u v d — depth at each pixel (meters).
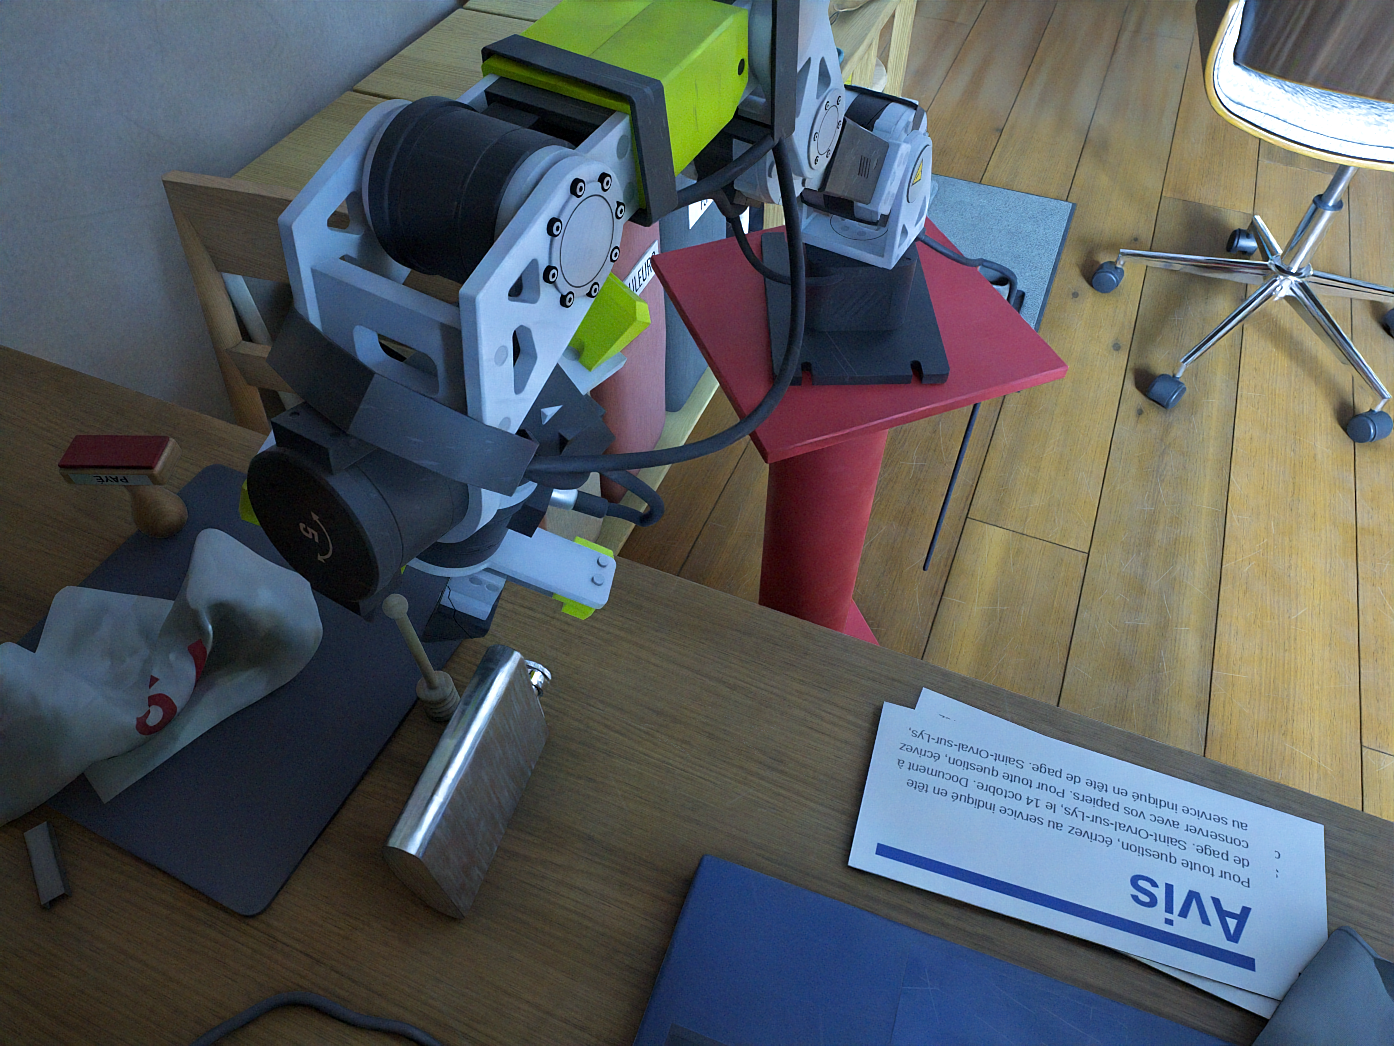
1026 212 2.135
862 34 1.705
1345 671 1.388
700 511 1.592
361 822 0.496
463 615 0.434
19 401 0.703
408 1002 0.441
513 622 0.575
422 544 0.308
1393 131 1.354
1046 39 2.702
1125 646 1.418
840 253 0.658
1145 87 2.518
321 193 0.287
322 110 1.010
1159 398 1.721
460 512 0.319
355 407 0.273
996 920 0.463
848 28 1.721
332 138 0.973
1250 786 0.505
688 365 1.558
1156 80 2.542
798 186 0.464
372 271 0.319
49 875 0.473
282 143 0.967
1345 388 1.772
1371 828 0.491
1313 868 0.476
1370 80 1.247
